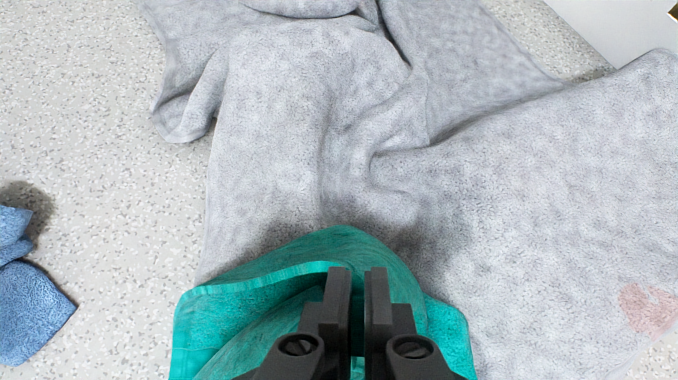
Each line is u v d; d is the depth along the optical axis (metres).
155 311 0.310
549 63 0.433
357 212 0.306
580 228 0.262
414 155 0.295
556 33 0.451
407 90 0.330
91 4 0.423
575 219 0.265
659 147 0.298
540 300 0.239
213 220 0.327
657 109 0.304
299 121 0.294
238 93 0.312
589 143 0.288
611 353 0.231
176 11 0.416
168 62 0.310
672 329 0.239
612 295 0.241
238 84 0.310
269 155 0.307
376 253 0.220
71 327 0.302
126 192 0.346
